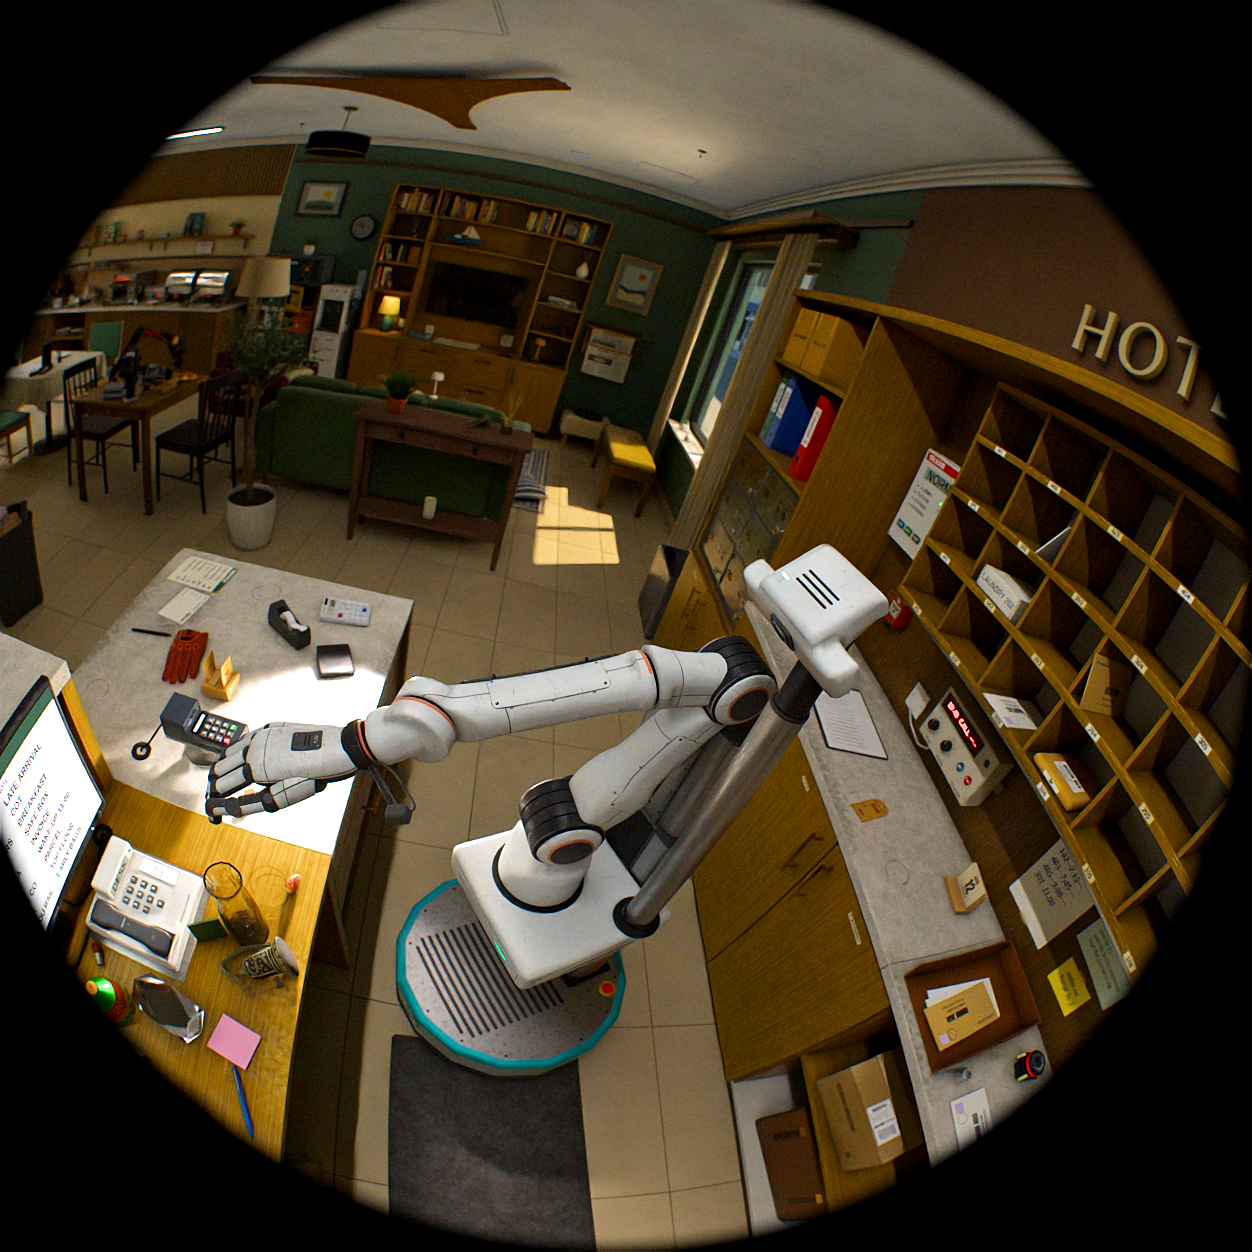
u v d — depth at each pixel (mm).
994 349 962
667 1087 1285
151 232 3917
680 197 4591
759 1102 1183
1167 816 580
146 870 704
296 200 4192
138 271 4008
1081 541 900
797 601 542
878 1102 806
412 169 4225
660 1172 1015
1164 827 549
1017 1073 646
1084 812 730
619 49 1498
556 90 2018
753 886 1521
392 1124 966
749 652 767
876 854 1168
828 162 2186
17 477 2457
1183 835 544
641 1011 1511
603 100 2253
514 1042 1120
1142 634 778
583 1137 1087
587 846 833
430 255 4786
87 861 662
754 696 742
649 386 5803
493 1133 1035
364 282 4880
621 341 5437
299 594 1534
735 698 737
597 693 677
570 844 814
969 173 1407
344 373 5423
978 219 1455
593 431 5572
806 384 2113
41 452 2793
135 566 2349
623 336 5404
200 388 2944
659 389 5827
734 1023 1345
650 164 3601
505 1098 1144
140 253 4029
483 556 3510
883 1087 842
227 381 2668
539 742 2406
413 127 3462
